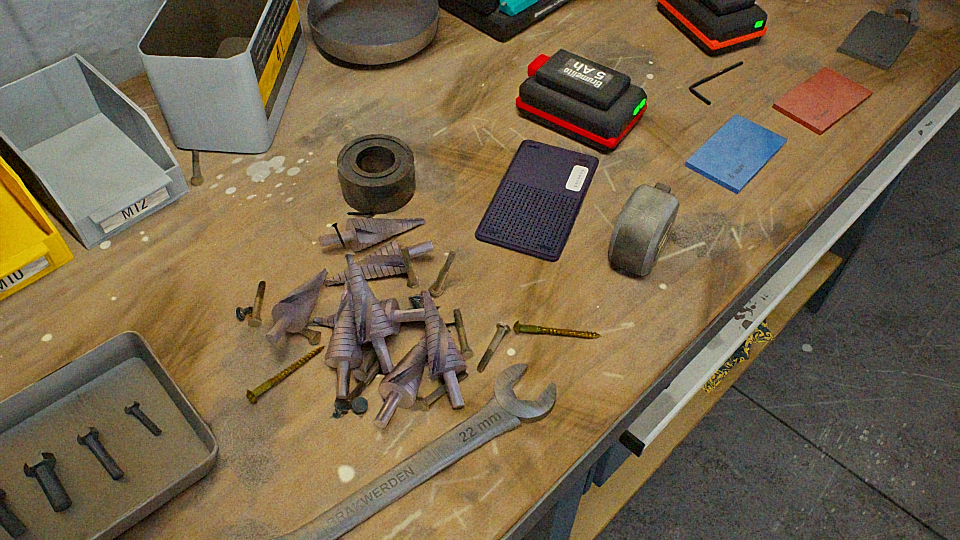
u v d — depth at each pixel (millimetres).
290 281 675
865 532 1455
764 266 697
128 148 773
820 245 964
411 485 550
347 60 848
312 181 753
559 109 775
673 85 856
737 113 827
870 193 1023
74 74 762
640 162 776
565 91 771
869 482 1518
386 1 927
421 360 610
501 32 888
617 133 760
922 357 1704
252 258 691
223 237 706
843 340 1729
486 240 702
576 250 702
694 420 1386
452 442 571
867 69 879
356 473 564
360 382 601
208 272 680
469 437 574
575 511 930
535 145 781
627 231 641
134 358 610
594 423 592
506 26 882
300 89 842
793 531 1454
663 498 1491
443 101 833
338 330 607
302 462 569
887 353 1709
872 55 886
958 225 1956
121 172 752
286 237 707
